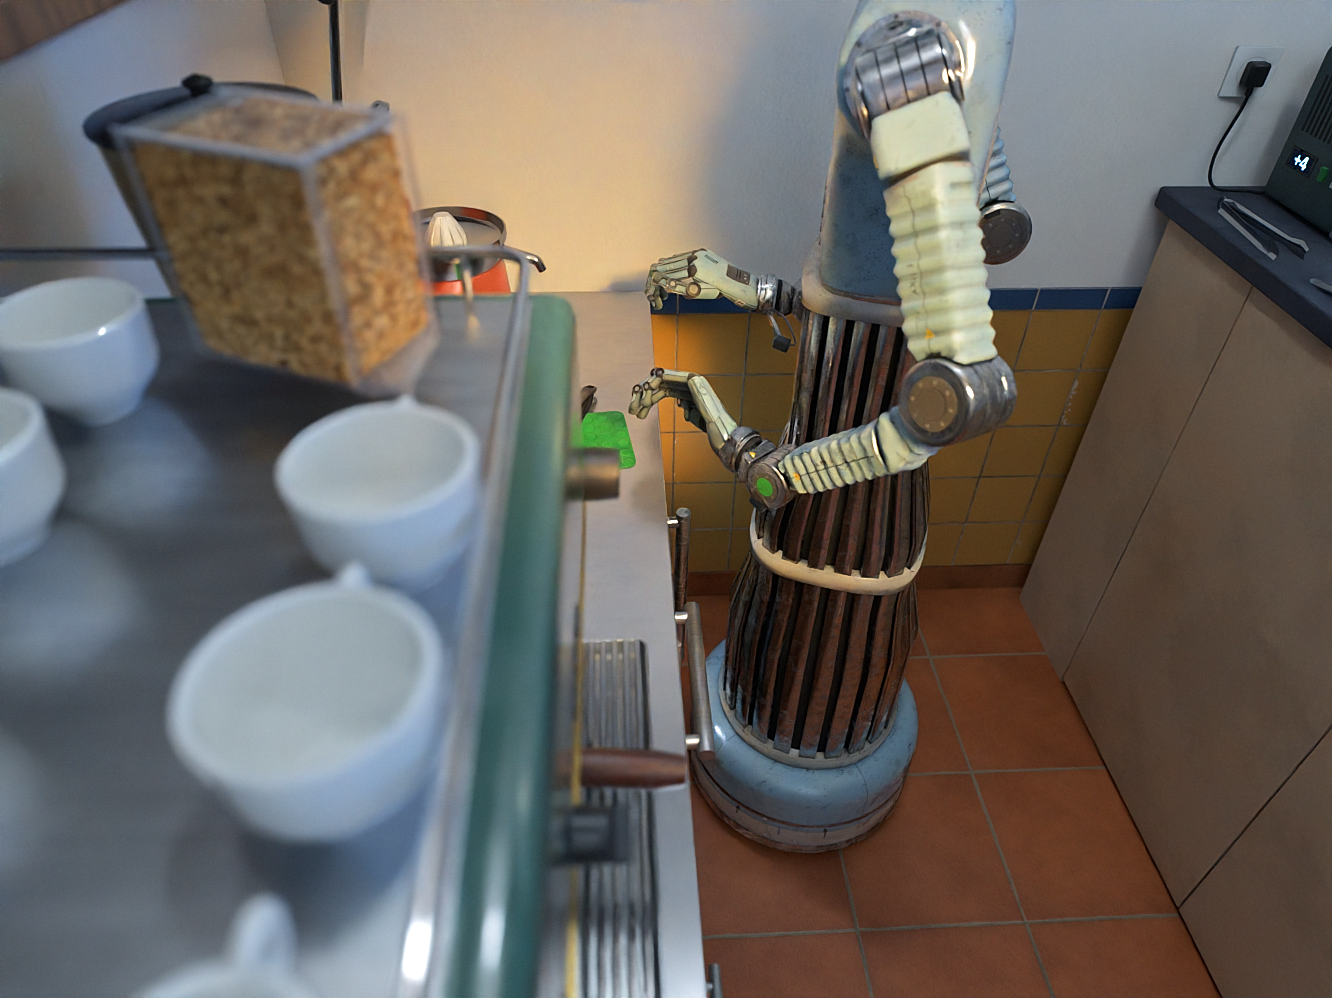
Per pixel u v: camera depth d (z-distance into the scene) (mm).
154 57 1068
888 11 921
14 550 418
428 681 292
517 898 306
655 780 627
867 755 1690
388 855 311
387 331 509
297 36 1446
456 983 282
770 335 1853
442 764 293
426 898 259
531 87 1516
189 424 508
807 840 1735
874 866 1778
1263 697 1465
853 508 1327
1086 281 1815
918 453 949
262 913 248
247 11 1345
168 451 488
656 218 1679
